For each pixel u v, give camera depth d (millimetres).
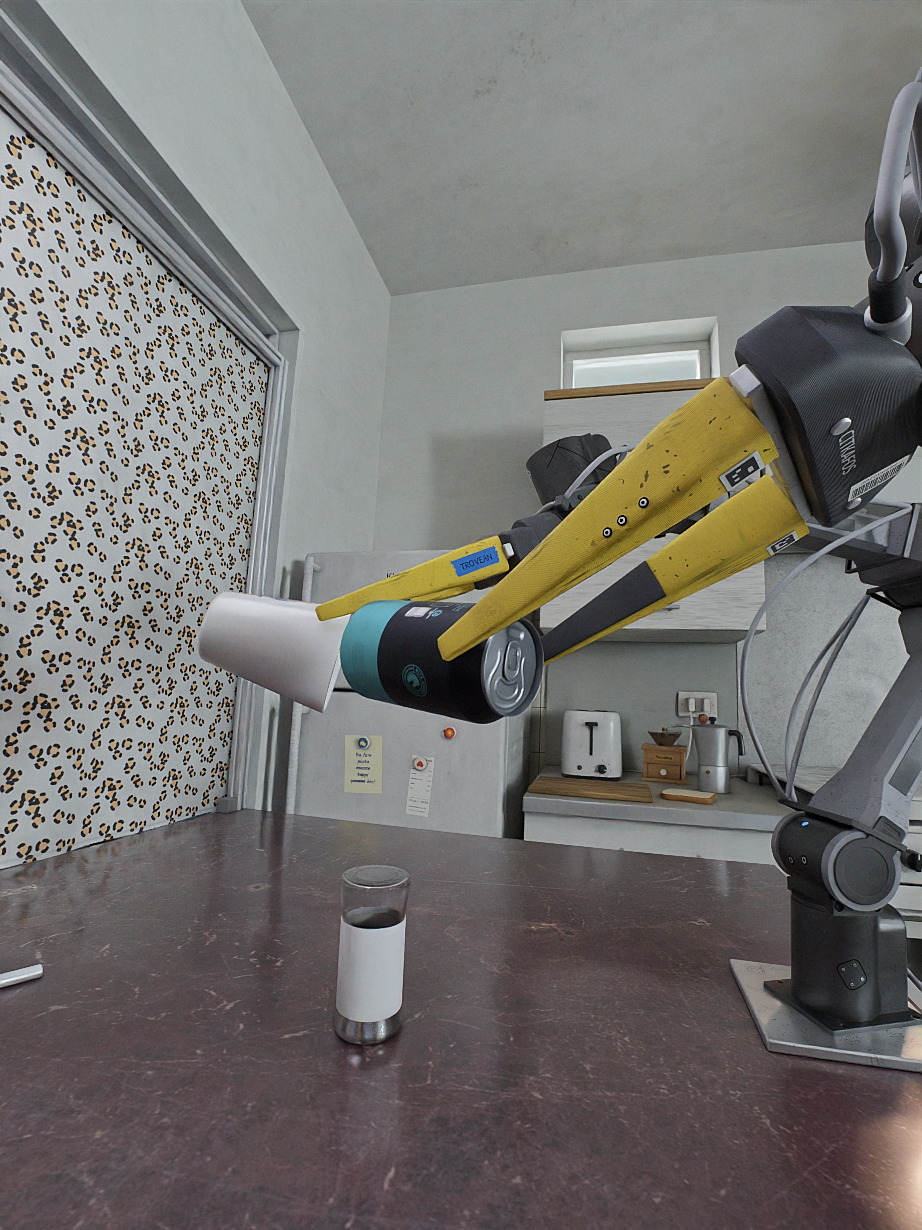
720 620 1434
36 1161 269
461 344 2102
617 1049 393
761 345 146
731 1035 413
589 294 2009
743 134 1482
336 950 532
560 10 1219
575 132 1510
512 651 252
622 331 1997
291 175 1462
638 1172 285
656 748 1521
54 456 765
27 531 729
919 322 150
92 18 847
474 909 654
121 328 866
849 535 455
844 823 442
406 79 1388
